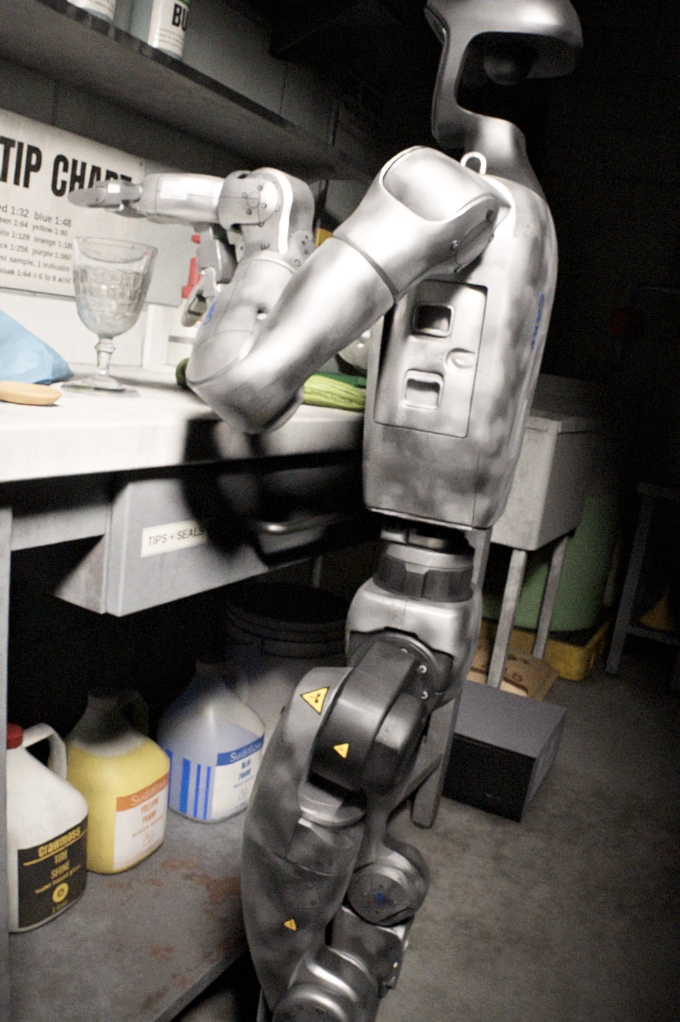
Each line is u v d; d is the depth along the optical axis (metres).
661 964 1.343
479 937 1.374
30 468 0.529
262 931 0.712
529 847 1.680
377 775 0.642
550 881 1.564
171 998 0.905
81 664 1.515
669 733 2.359
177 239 1.481
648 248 3.017
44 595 1.393
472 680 2.352
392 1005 1.189
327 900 0.688
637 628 2.726
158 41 1.098
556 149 3.127
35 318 1.209
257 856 0.692
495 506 0.691
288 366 0.542
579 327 3.188
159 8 1.085
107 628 1.561
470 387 0.631
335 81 1.745
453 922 1.408
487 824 1.754
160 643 1.723
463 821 1.755
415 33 2.075
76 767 1.087
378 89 1.970
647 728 2.378
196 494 0.719
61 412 0.602
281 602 1.657
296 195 0.631
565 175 3.126
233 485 0.767
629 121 2.977
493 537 2.119
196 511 0.725
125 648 1.622
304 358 0.544
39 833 0.946
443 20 0.625
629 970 1.321
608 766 2.101
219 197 0.644
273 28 1.556
